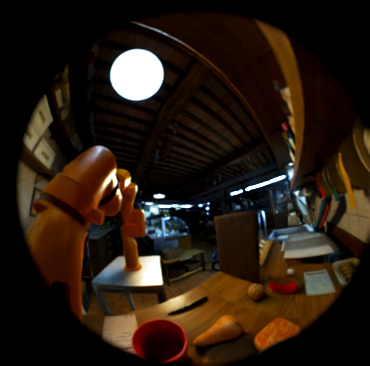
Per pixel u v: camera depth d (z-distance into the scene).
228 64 0.172
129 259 0.424
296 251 0.283
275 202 4.229
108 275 0.277
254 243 0.312
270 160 3.517
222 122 1.784
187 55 0.559
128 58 0.177
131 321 0.081
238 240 0.377
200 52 0.134
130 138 1.871
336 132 0.051
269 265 0.342
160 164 3.234
